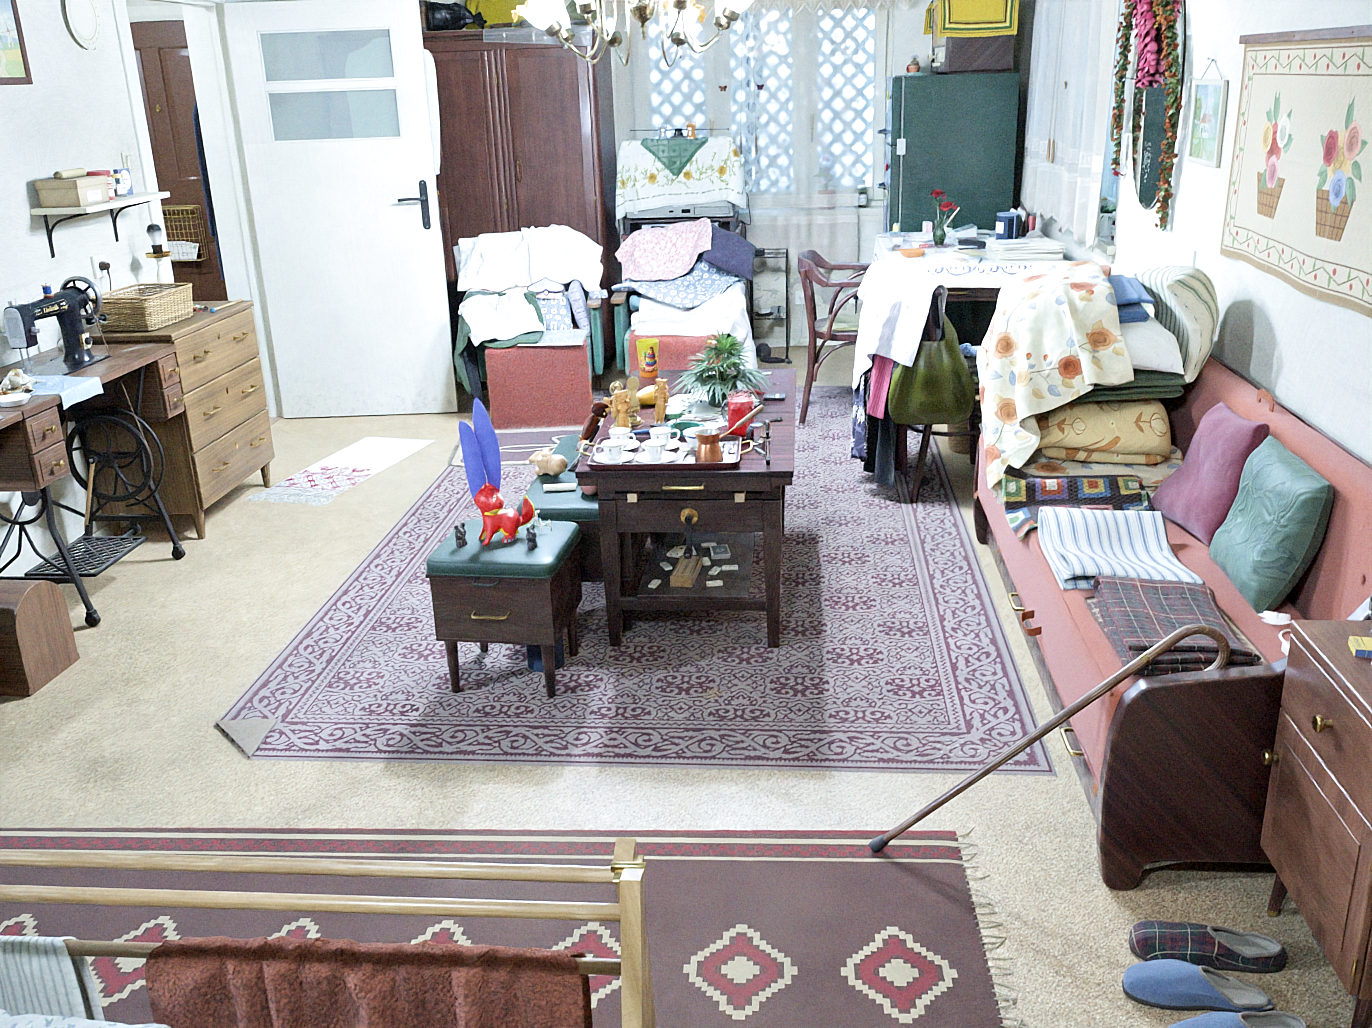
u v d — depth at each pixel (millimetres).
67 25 4518
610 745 3142
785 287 7551
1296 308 3243
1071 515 3150
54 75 4440
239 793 2996
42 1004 1288
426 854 2726
